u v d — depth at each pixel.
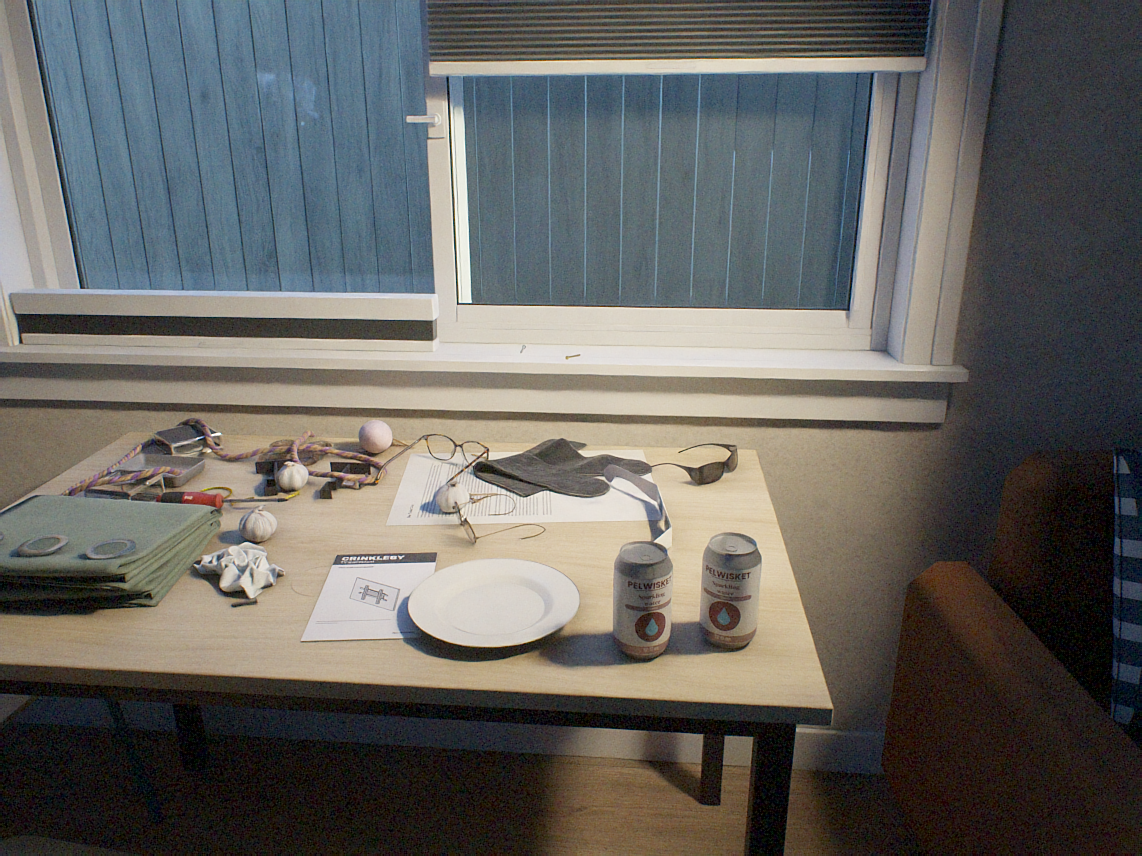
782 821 1.005
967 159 1.469
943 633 1.379
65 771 1.910
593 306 1.726
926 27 1.456
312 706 1.026
